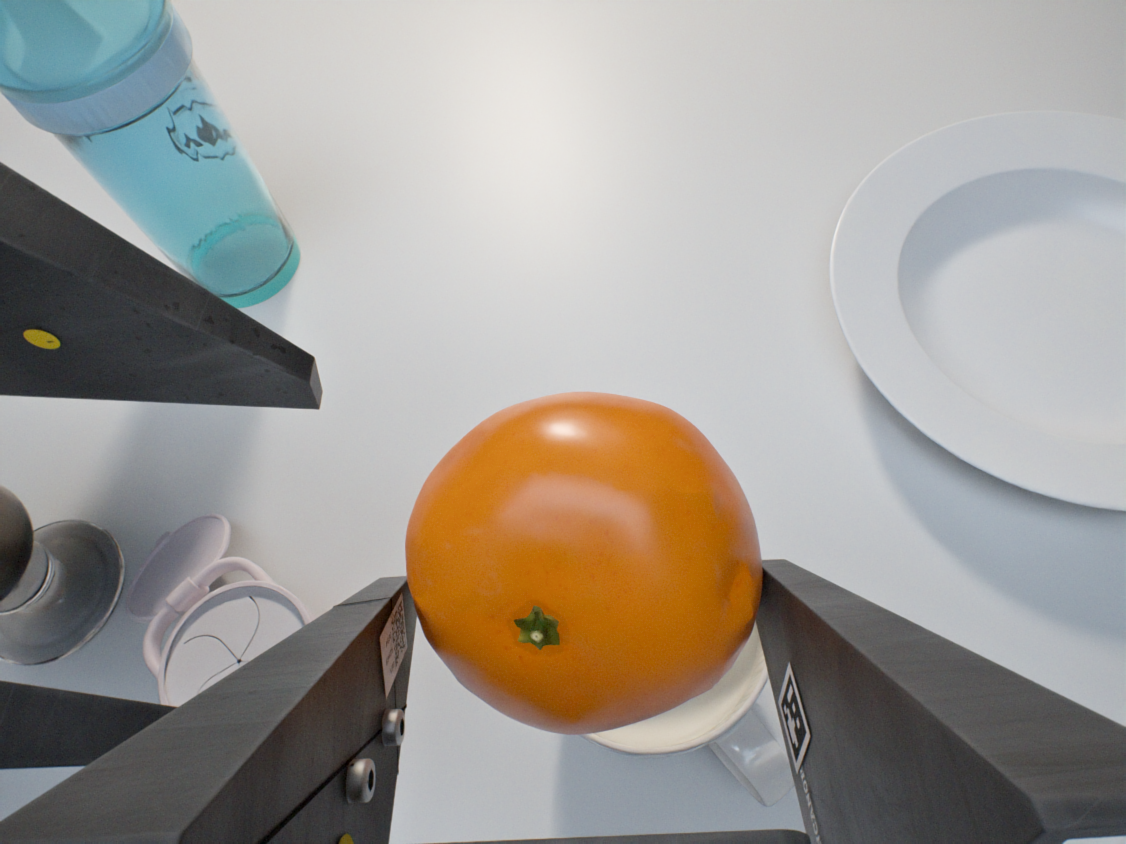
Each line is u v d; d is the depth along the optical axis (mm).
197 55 541
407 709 327
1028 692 86
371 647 127
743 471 359
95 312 133
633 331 400
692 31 500
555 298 415
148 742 84
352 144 485
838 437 362
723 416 373
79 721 104
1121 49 454
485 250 435
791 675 133
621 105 476
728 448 365
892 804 93
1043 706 82
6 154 515
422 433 386
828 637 113
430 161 471
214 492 383
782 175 437
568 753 312
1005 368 361
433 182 463
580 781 307
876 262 370
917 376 340
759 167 442
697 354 390
